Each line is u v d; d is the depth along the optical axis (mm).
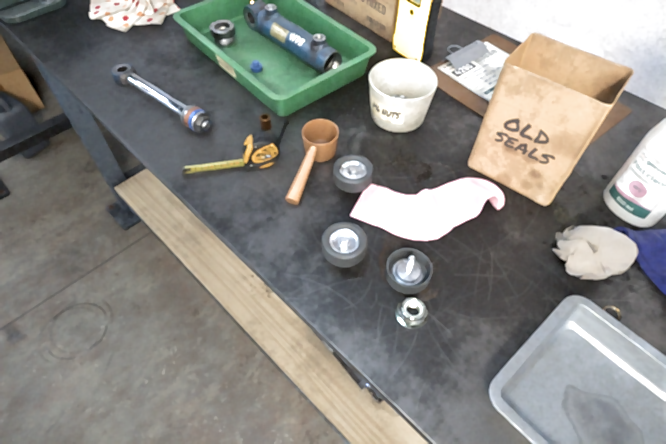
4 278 1608
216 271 1425
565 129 577
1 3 946
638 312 575
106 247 1692
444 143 756
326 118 790
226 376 1411
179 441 1298
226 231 642
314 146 688
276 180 702
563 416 495
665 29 793
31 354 1445
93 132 1450
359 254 571
